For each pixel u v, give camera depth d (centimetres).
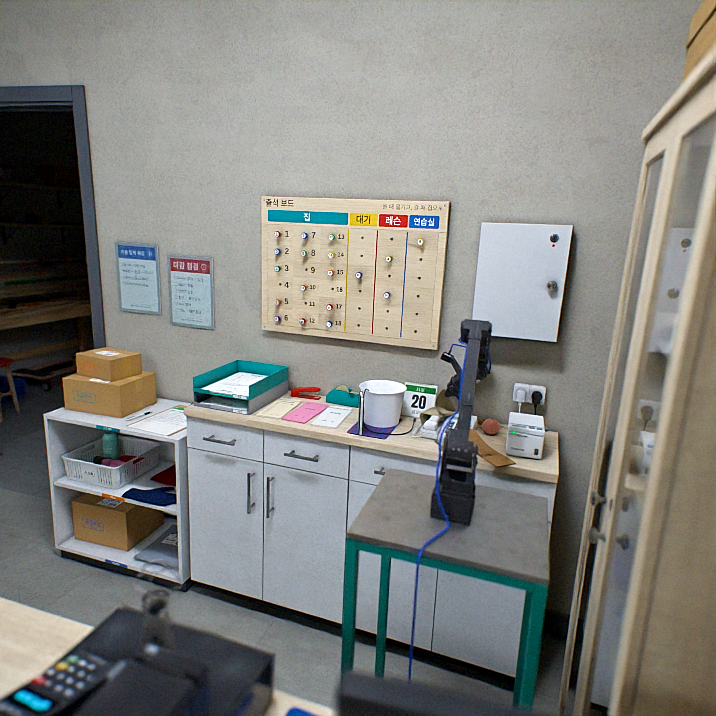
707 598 81.3
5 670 103.3
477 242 201.8
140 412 247.8
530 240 186.9
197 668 78.9
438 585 194.2
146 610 86.3
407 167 204.6
